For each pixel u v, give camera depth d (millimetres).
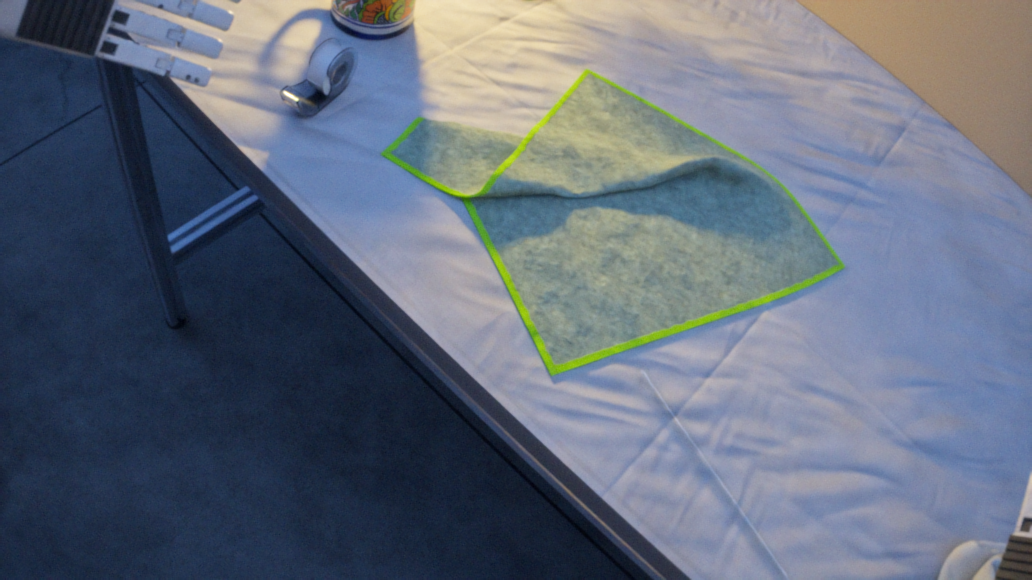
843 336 663
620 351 605
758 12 920
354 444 1331
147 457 1234
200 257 1464
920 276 728
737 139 774
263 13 738
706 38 861
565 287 626
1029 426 655
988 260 769
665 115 766
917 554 558
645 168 699
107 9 406
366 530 1254
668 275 656
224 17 477
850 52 923
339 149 660
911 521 574
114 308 1366
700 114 782
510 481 1352
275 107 673
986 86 831
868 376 645
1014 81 798
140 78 1681
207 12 468
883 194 782
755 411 602
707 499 553
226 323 1402
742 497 559
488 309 604
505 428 582
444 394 1418
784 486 571
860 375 644
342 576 1203
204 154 1599
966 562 546
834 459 592
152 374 1316
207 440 1276
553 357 590
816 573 535
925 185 811
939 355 677
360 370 1409
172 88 680
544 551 1295
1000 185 854
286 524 1230
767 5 936
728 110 796
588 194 681
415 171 661
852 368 646
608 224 672
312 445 1314
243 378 1352
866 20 904
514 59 768
